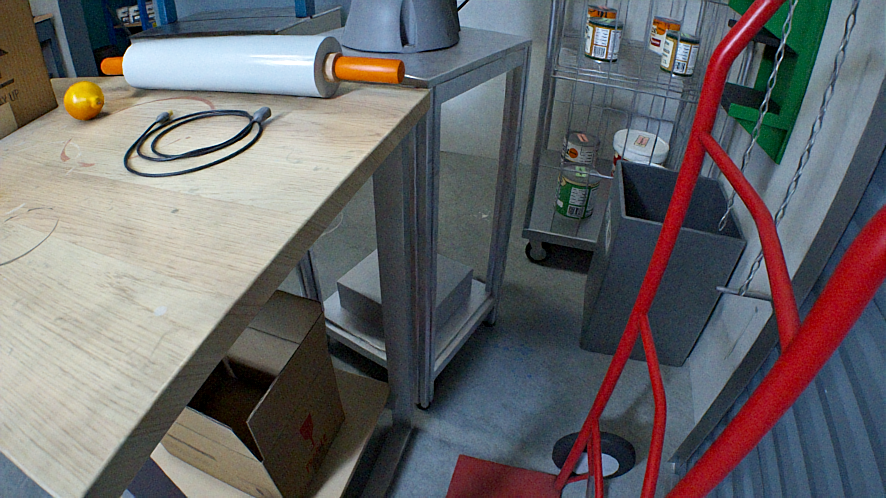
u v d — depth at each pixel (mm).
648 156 1724
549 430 1170
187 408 588
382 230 781
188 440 737
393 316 902
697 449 945
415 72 714
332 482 856
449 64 756
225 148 518
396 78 595
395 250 799
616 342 1334
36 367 252
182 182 454
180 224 392
